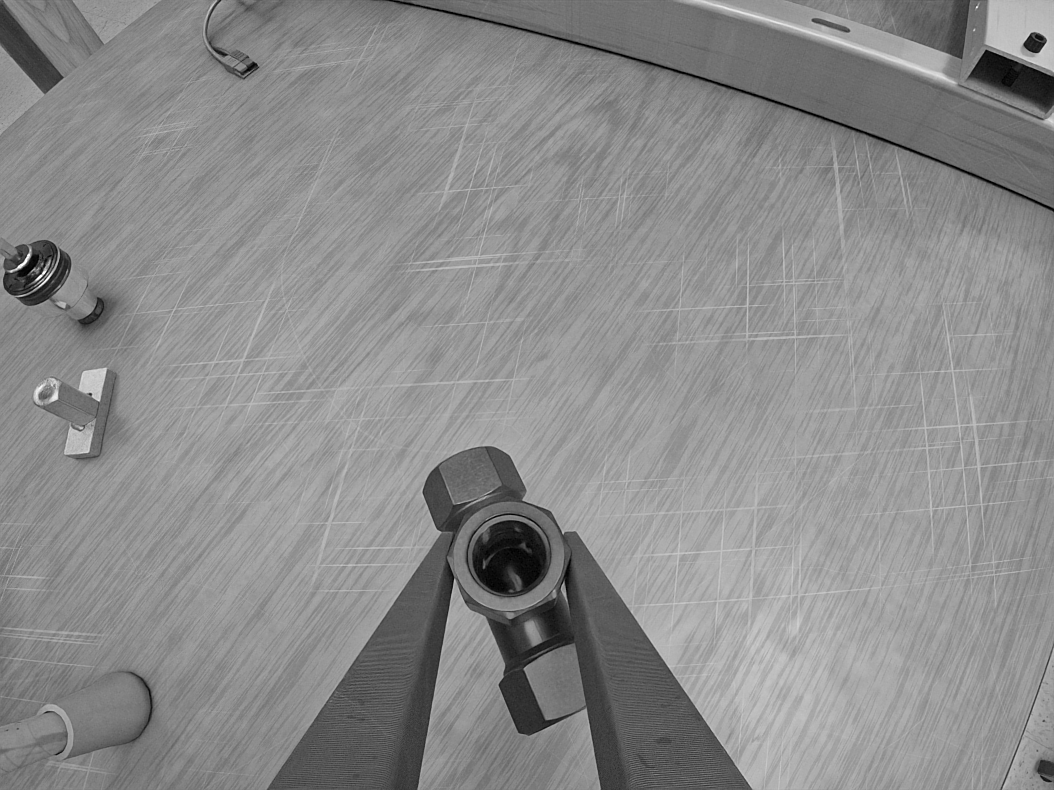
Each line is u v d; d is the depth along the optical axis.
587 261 0.289
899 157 0.304
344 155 0.332
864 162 0.304
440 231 0.303
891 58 0.268
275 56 0.380
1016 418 0.240
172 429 0.269
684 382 0.259
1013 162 0.274
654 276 0.283
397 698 0.088
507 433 0.256
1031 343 0.254
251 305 0.294
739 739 0.201
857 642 0.211
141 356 0.287
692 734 0.080
